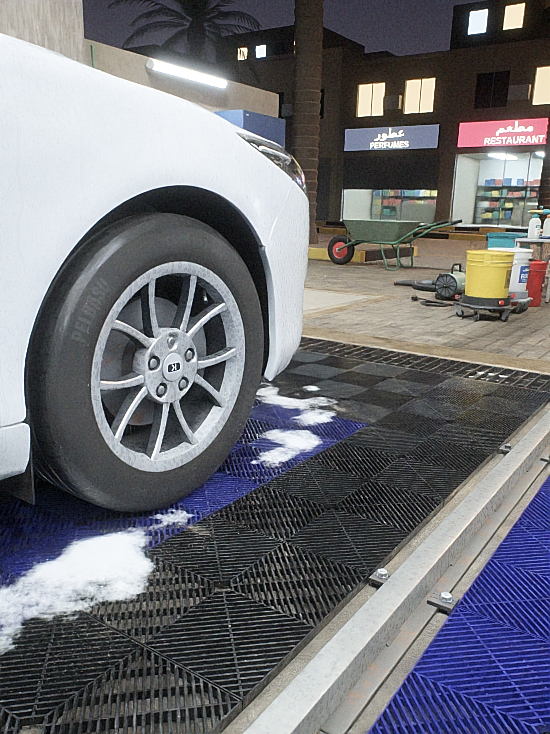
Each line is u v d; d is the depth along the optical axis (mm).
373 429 2045
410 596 1109
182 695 939
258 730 807
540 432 1937
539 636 1072
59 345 1154
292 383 2550
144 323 1361
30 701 904
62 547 1295
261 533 1371
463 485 1669
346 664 927
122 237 1233
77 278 1172
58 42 4513
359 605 1162
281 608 1128
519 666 1003
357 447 1886
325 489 1595
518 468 1675
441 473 1714
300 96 9758
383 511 1499
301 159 9946
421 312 4573
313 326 3911
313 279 6535
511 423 2148
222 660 989
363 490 1605
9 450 1098
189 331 1449
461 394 2475
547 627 1099
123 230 1242
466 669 986
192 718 897
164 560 1258
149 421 1489
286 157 1713
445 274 5156
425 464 1770
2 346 1053
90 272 1184
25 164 1023
